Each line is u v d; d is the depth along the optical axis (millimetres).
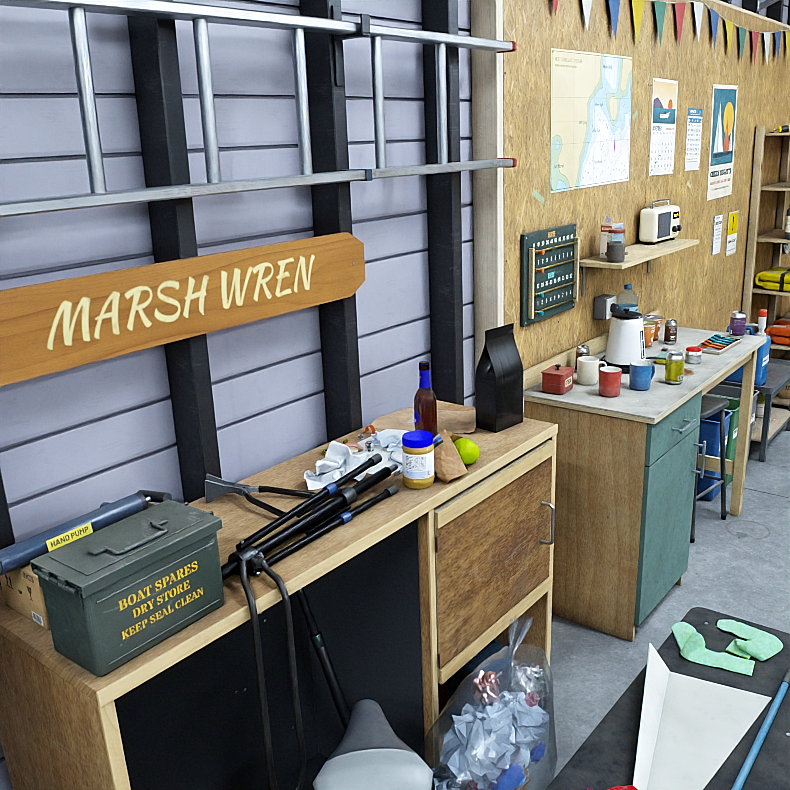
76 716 1310
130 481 1874
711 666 2306
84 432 1760
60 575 1238
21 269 1593
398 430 2305
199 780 2030
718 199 4451
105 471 1824
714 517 3900
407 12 2359
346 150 2112
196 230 1906
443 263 2593
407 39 2132
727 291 4833
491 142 2668
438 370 2717
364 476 2000
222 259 1831
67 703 1320
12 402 1621
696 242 3696
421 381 2129
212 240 1949
